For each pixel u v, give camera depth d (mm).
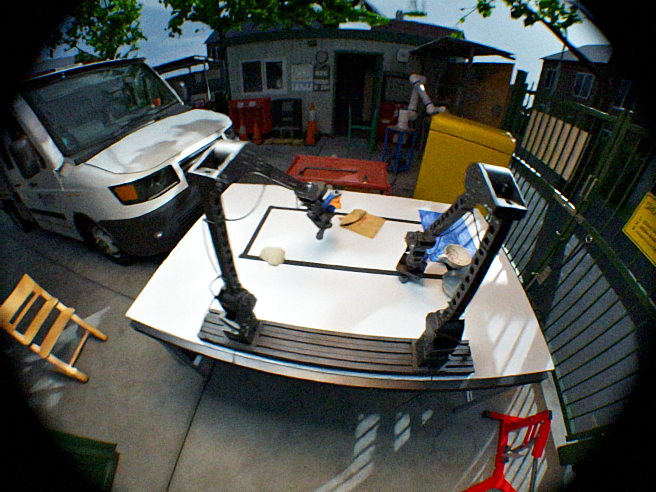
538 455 609
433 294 883
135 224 1519
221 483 815
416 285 920
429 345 570
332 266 995
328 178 1697
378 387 615
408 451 1009
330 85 4576
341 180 1613
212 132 2172
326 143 4998
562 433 851
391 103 4617
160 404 1114
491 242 386
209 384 1291
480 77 2557
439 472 880
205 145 2067
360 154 4506
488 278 943
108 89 2205
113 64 1931
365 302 857
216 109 6964
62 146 1168
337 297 873
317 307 836
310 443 1065
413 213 1330
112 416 945
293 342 693
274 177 596
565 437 790
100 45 4444
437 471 887
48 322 1320
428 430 1098
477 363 646
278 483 864
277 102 4634
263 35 3902
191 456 904
